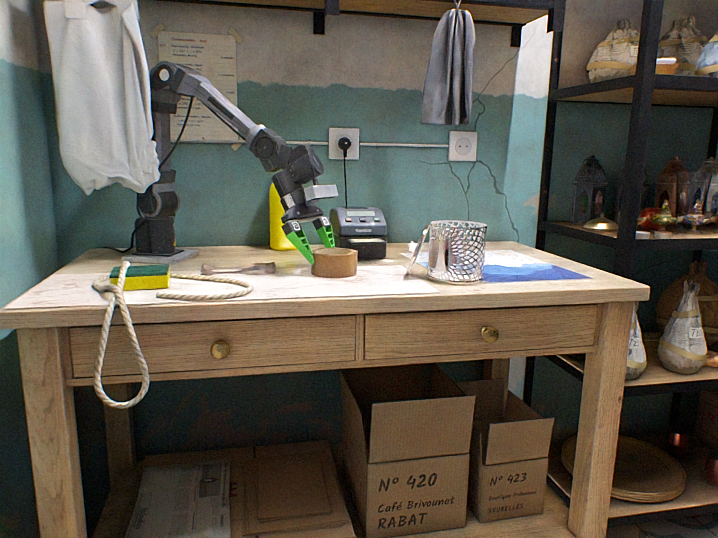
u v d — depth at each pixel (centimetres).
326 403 169.0
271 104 147.9
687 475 171.6
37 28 133.0
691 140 177.5
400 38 151.6
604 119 169.5
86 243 145.1
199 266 125.0
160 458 149.6
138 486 137.0
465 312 109.7
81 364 96.0
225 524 122.4
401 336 107.8
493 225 168.8
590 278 119.5
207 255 138.2
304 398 167.1
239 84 145.2
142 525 121.6
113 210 144.9
